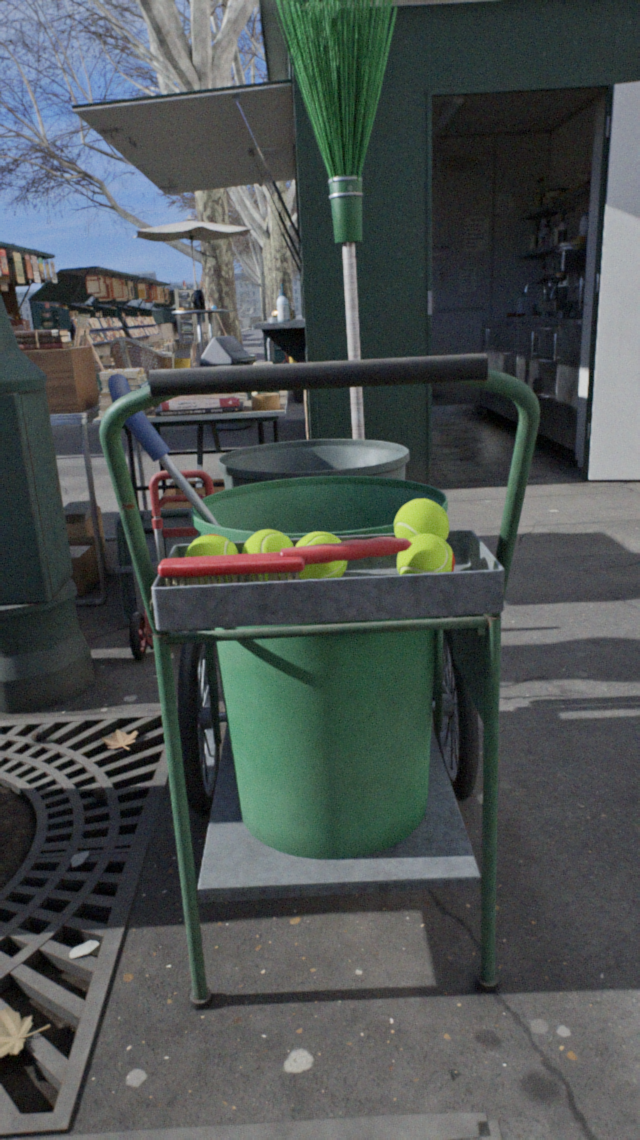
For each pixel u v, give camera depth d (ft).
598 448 15.438
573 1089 3.676
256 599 2.867
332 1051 3.908
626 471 15.450
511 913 4.722
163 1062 3.898
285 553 2.960
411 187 14.181
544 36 13.562
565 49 13.627
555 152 23.364
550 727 6.744
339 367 2.678
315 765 4.022
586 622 8.898
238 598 2.864
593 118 20.385
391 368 2.679
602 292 14.610
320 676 3.843
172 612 2.873
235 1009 4.166
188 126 15.916
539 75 13.728
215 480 10.439
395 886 4.041
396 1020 4.058
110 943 4.627
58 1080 3.833
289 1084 3.756
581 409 16.574
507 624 8.945
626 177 13.992
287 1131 3.546
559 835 5.384
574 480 15.856
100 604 10.180
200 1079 3.803
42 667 7.449
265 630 3.592
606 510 13.550
